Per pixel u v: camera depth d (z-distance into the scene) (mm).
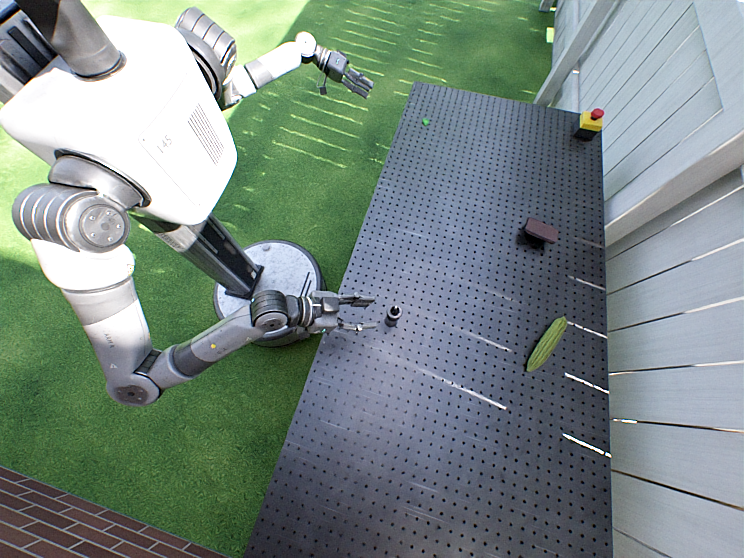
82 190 399
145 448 1295
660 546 677
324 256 1674
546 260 860
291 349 1467
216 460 1278
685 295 777
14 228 1741
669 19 1121
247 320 529
